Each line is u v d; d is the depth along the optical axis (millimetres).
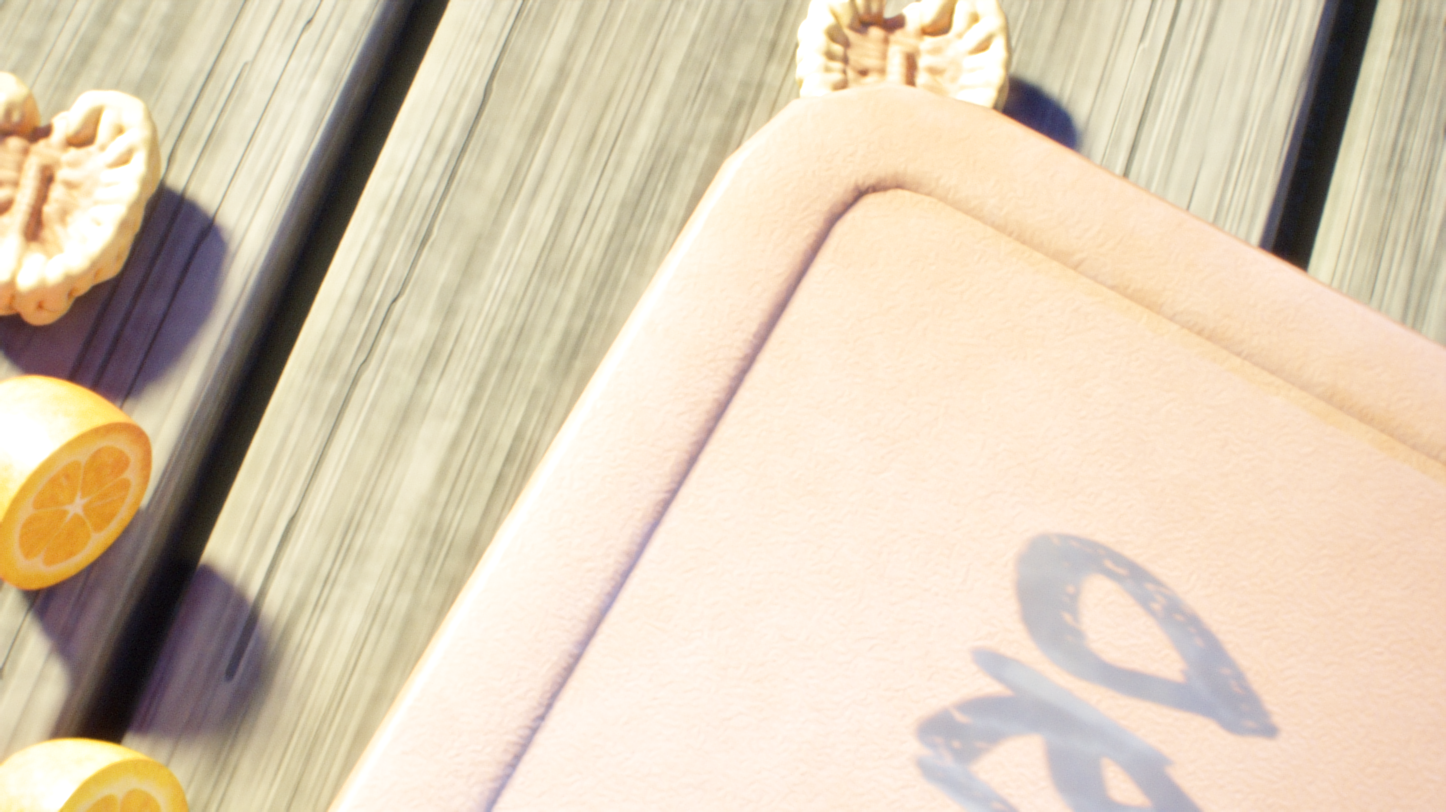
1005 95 446
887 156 369
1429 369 365
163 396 422
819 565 347
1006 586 349
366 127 464
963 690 343
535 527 344
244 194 437
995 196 369
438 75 449
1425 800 343
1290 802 341
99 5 448
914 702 341
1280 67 467
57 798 371
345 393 426
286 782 401
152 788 381
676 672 340
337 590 413
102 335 425
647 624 342
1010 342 362
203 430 424
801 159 368
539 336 433
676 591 344
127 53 445
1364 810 342
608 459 348
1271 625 350
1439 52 471
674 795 334
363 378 427
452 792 329
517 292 435
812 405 356
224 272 432
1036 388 360
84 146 427
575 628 339
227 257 433
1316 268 455
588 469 347
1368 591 353
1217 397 362
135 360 424
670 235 442
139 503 410
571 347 433
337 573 414
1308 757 344
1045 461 356
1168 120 460
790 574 346
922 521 351
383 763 330
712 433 353
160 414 421
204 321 428
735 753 337
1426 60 470
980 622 346
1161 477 357
